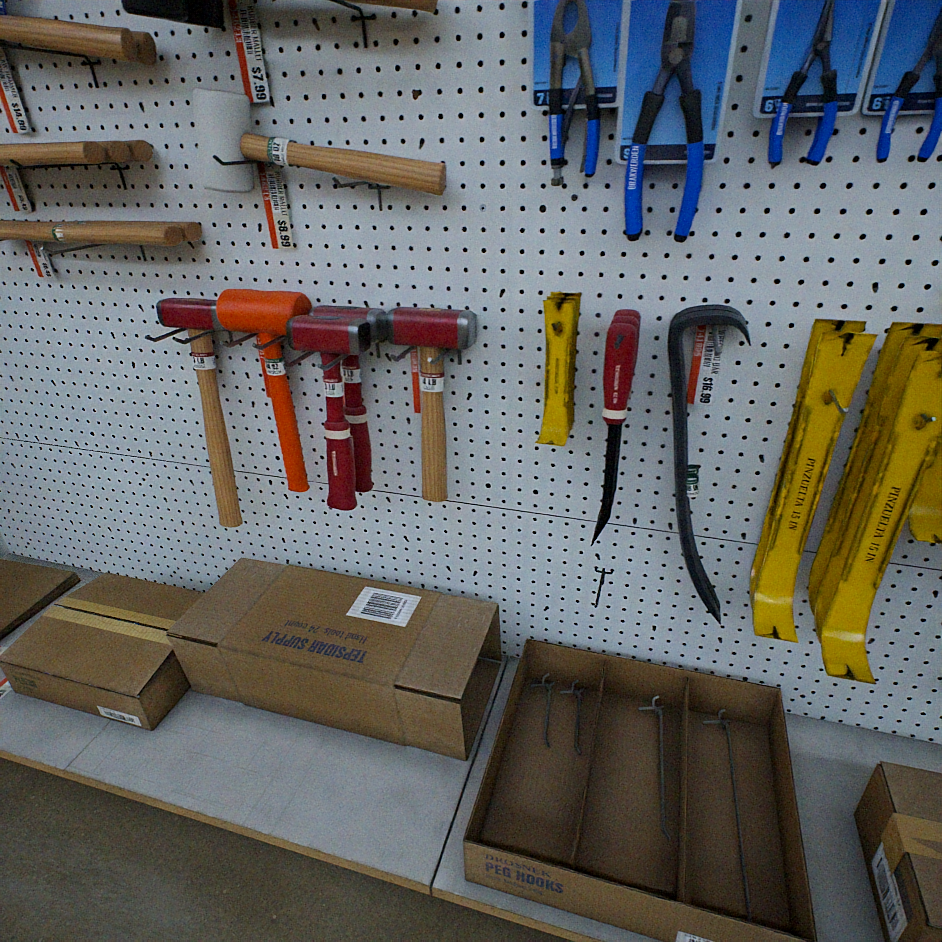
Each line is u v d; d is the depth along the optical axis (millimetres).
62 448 1250
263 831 887
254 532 1204
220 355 1023
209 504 1203
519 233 792
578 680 1061
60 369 1146
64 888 1085
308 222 868
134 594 1200
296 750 999
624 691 1062
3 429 1275
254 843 1143
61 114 898
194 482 1186
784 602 831
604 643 1081
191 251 945
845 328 688
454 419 952
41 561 1454
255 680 1015
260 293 886
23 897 1074
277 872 1098
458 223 808
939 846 725
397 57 736
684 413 781
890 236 720
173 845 1144
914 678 935
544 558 1030
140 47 776
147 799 939
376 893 1064
